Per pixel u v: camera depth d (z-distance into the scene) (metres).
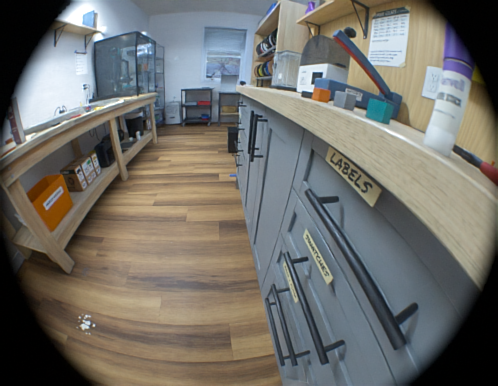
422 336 0.065
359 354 0.129
